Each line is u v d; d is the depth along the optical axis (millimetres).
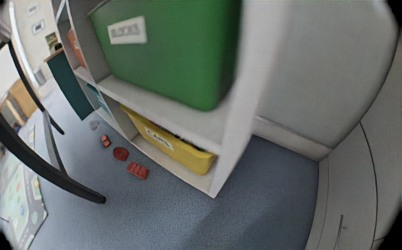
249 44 66
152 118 216
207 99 179
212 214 340
